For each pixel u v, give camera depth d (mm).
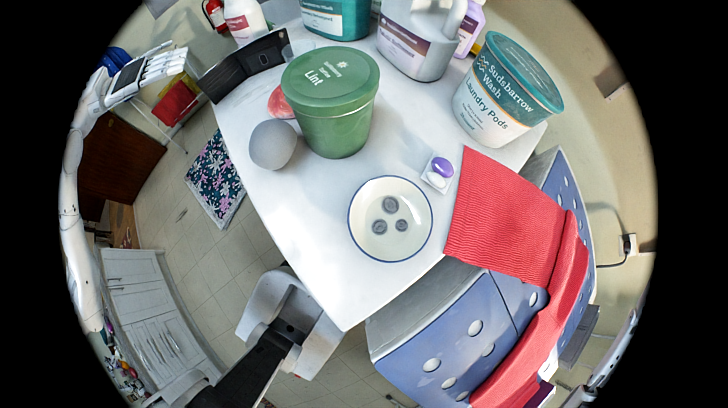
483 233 249
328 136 194
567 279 219
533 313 228
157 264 953
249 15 170
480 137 259
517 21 198
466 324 226
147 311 590
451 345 221
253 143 197
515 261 239
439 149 268
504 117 189
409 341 222
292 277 825
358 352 1107
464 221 249
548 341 212
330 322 789
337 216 248
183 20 376
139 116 718
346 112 155
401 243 238
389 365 215
